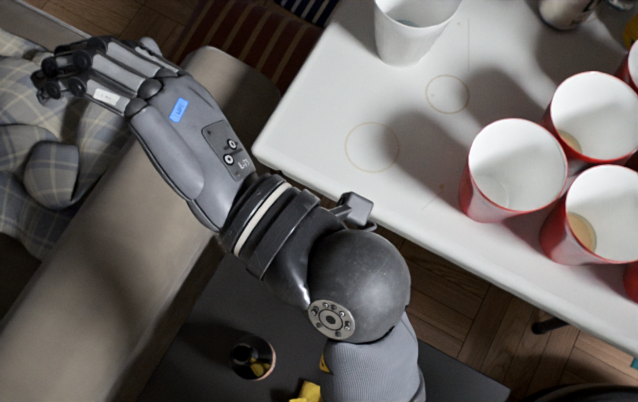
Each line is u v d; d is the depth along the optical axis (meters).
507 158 0.672
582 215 0.689
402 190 0.706
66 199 0.851
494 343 1.385
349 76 0.747
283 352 0.928
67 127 0.989
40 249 0.901
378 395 0.385
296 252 0.361
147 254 0.790
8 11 1.120
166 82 0.370
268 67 1.474
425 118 0.734
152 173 0.816
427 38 0.665
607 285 0.680
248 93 0.862
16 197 0.932
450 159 0.719
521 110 0.741
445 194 0.706
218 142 0.373
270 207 0.364
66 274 0.771
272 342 0.932
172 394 0.905
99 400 0.798
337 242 0.364
